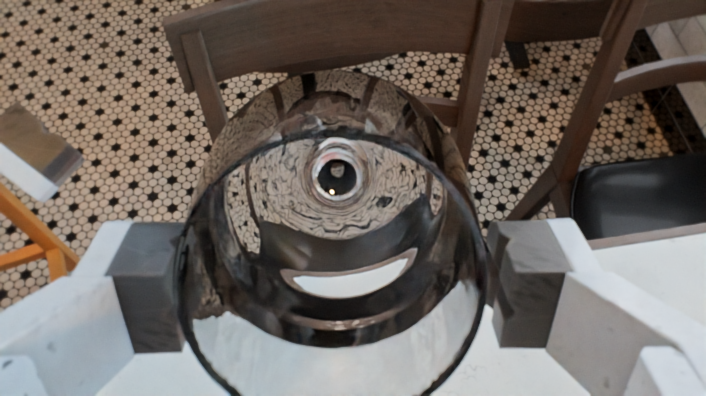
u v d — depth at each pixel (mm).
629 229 911
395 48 743
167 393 495
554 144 1540
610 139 1553
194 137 1524
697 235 581
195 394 495
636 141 1551
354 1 677
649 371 73
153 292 91
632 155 1529
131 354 97
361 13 693
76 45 1672
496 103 1604
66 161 134
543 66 1674
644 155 1530
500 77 1650
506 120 1576
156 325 95
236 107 1576
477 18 700
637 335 82
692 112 1435
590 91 840
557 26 1159
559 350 98
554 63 1681
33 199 1423
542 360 516
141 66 1639
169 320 95
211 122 742
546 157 1519
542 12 1128
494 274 106
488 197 1456
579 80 1652
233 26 660
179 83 1612
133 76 1620
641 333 82
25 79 1606
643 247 573
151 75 1624
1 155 128
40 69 1625
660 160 979
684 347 76
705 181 960
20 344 77
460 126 829
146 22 1723
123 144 1508
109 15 1733
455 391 501
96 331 89
